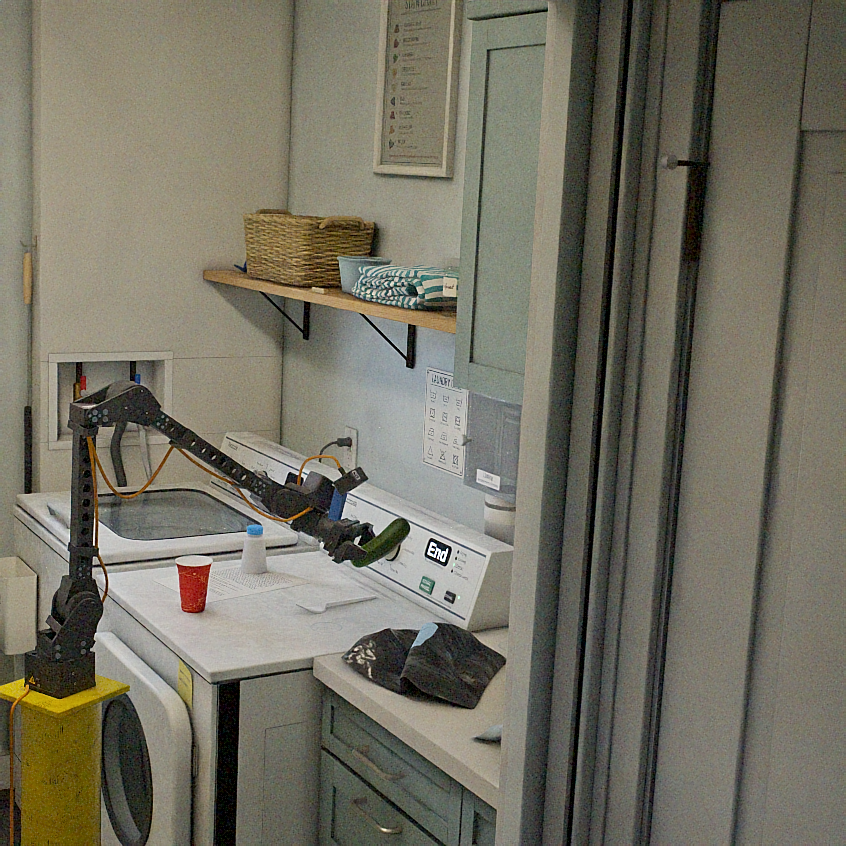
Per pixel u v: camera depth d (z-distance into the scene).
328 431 3.924
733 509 1.290
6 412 3.840
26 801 2.502
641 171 1.349
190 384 4.018
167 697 2.664
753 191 1.248
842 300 1.168
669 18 1.312
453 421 3.336
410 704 2.441
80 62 3.689
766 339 1.243
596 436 1.406
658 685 1.393
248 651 2.671
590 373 1.401
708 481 1.317
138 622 2.899
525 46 2.456
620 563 1.407
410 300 3.033
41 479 3.834
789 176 1.210
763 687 1.275
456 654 2.601
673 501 1.359
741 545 1.283
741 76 1.254
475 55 2.582
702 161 1.301
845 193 1.159
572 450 1.433
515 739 1.505
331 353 3.885
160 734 2.673
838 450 1.179
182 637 2.732
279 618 2.881
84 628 2.484
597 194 1.377
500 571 2.869
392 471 3.616
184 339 3.983
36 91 3.680
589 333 1.399
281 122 4.023
